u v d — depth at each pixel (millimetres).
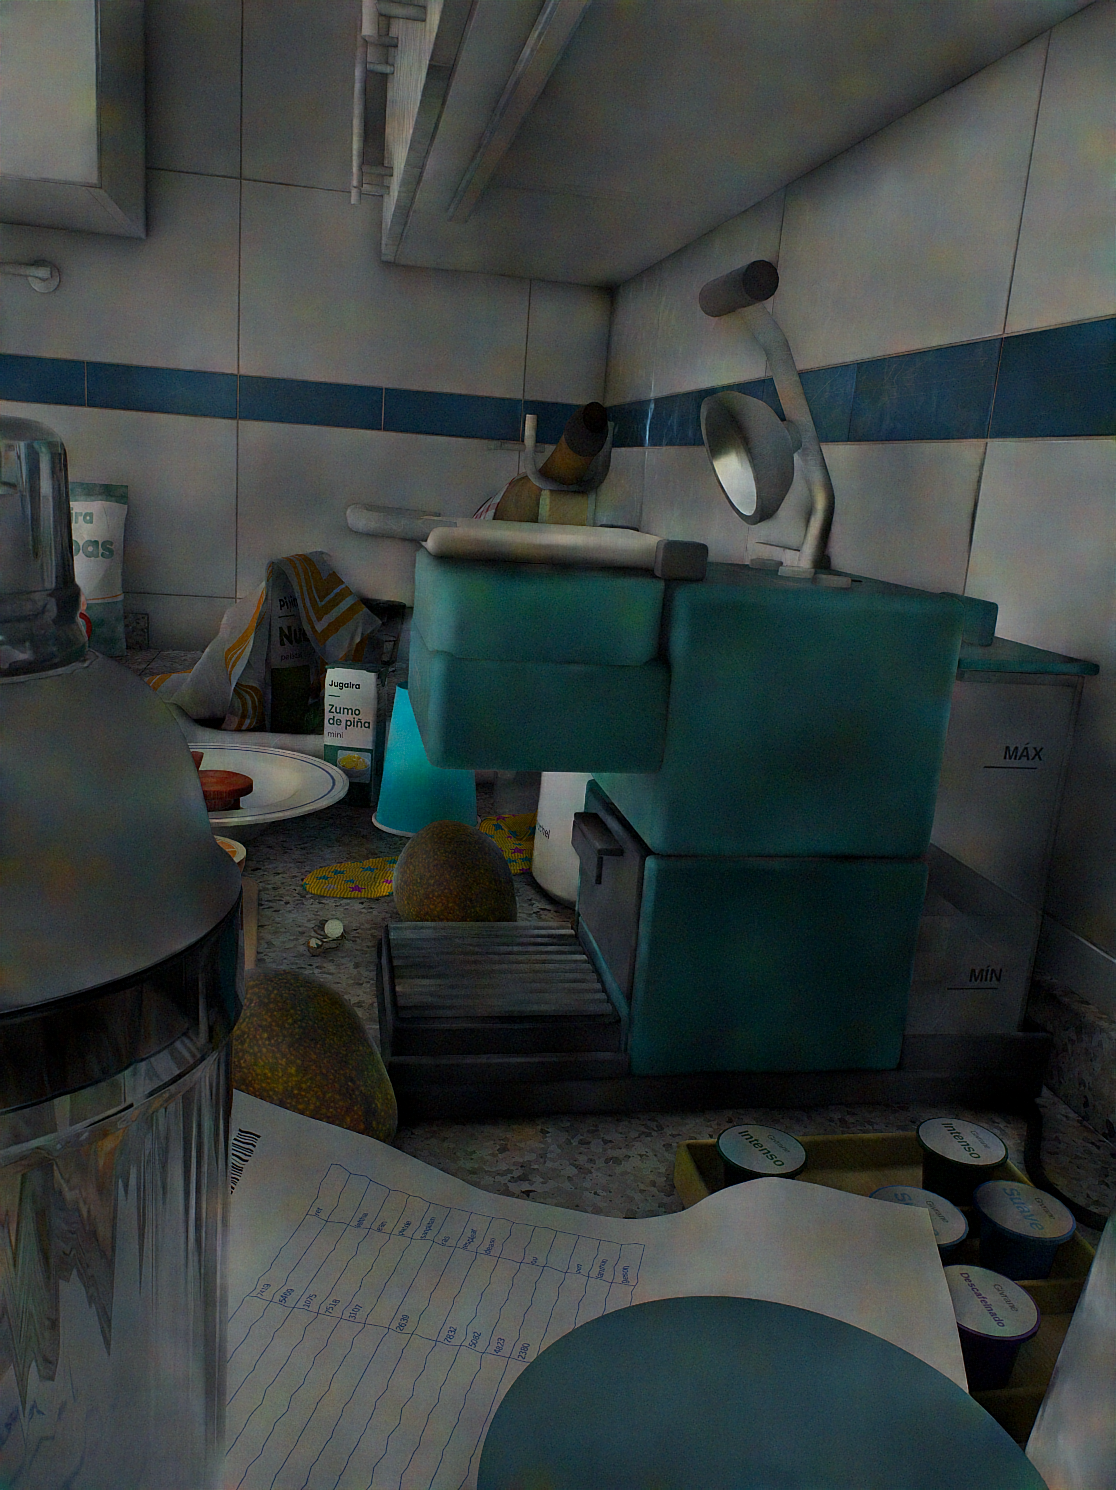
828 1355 196
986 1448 179
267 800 942
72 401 1588
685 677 494
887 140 843
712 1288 414
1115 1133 550
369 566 1712
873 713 514
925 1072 566
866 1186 499
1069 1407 262
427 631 497
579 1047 536
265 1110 457
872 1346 199
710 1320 202
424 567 522
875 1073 561
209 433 1629
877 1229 422
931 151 779
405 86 1071
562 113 872
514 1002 551
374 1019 622
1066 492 625
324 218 1590
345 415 1656
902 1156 513
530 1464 170
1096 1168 533
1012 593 672
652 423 1444
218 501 1653
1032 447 657
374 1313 407
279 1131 460
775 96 797
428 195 1174
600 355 1700
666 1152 520
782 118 844
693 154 954
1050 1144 551
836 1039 551
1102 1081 560
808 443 779
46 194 1313
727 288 735
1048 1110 582
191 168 1546
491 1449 172
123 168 1380
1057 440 636
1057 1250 438
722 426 795
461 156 1015
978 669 527
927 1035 563
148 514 1640
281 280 1599
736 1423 179
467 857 688
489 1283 427
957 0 623
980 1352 380
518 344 1675
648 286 1482
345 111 1563
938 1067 565
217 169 1552
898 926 542
